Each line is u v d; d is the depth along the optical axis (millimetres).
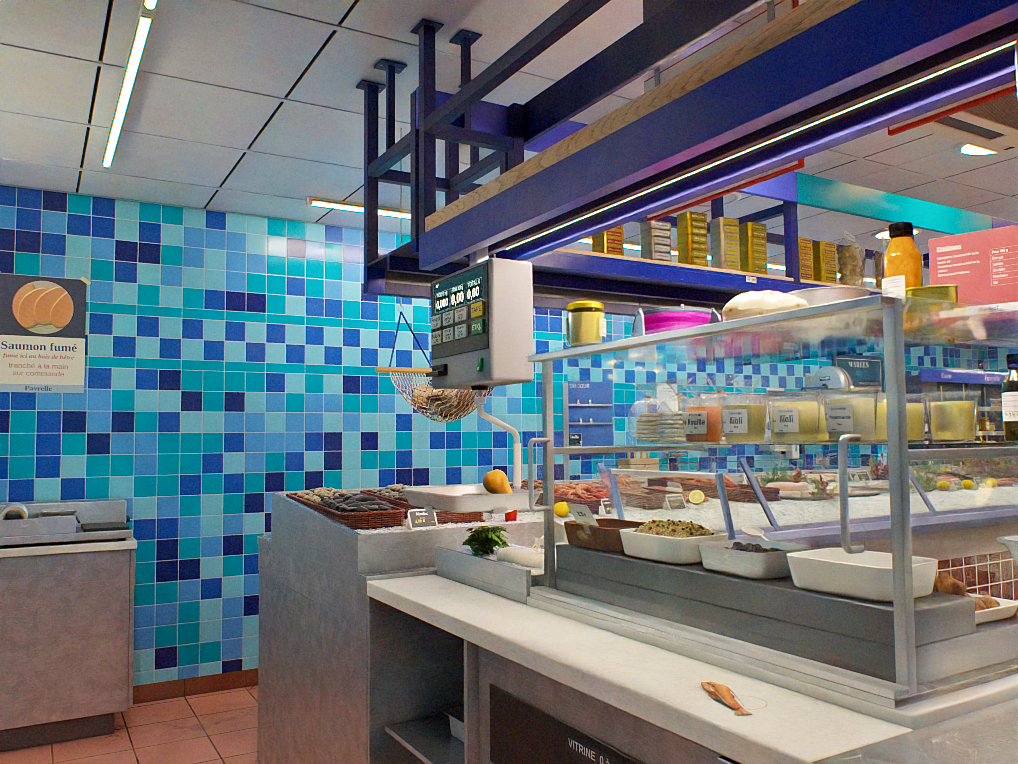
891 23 1084
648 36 2060
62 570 3550
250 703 4047
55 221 3995
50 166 3636
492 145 2521
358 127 3234
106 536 3638
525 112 2574
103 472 4038
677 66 2648
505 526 2616
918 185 4064
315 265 4641
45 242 3968
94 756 3372
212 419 4312
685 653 1484
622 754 1338
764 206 4408
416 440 4891
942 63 1193
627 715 1339
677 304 3472
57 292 3979
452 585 2217
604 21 2427
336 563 2528
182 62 2659
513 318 2127
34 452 3893
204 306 4325
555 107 2425
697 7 1907
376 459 4758
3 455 3829
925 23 1042
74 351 4001
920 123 1918
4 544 3442
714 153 1594
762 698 1233
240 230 4442
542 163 1834
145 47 2554
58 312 3975
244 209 4363
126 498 4083
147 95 2909
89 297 4051
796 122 1423
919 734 1075
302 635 2824
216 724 3749
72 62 2646
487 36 2512
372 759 2264
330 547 2582
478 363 2132
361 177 3853
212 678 4236
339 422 4659
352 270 4751
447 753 2075
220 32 2466
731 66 1338
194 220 4324
